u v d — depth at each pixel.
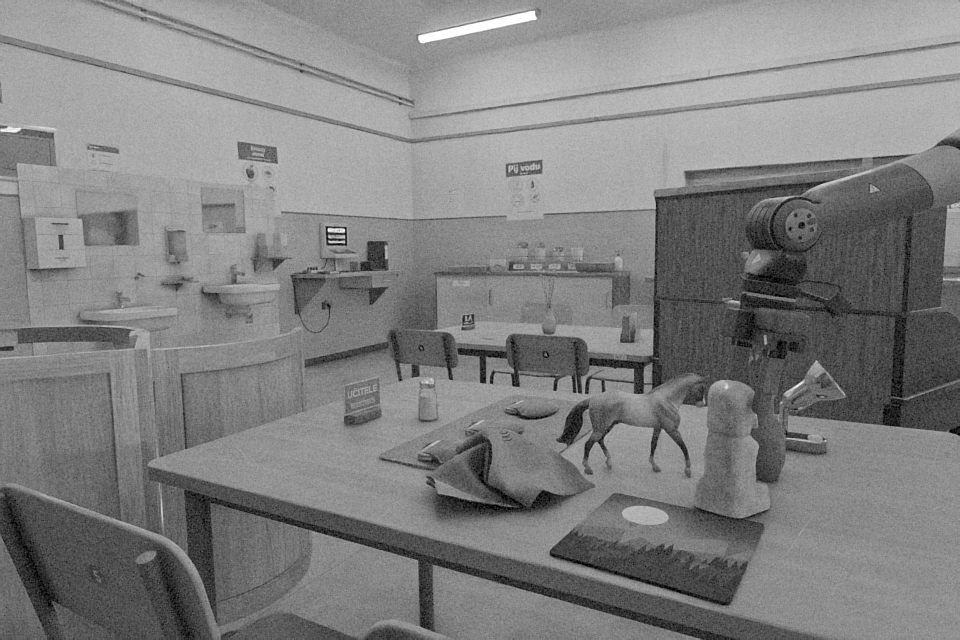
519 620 1.789
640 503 0.836
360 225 6.404
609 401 0.934
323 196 5.920
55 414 1.172
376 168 6.592
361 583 2.001
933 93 4.759
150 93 4.385
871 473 0.945
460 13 5.466
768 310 0.749
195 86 4.673
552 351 2.353
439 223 7.032
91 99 4.039
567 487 0.881
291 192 5.567
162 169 4.487
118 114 4.195
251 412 1.630
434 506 0.845
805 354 1.914
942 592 0.620
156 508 1.258
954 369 1.910
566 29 5.900
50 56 3.819
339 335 6.193
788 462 0.998
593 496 0.872
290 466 1.011
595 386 4.816
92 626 1.231
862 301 1.771
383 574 2.054
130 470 1.231
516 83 6.413
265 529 1.684
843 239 1.800
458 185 6.864
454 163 6.862
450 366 2.512
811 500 0.848
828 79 5.082
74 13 3.929
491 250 6.743
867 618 0.578
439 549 0.749
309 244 5.786
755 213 0.785
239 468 1.005
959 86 4.679
